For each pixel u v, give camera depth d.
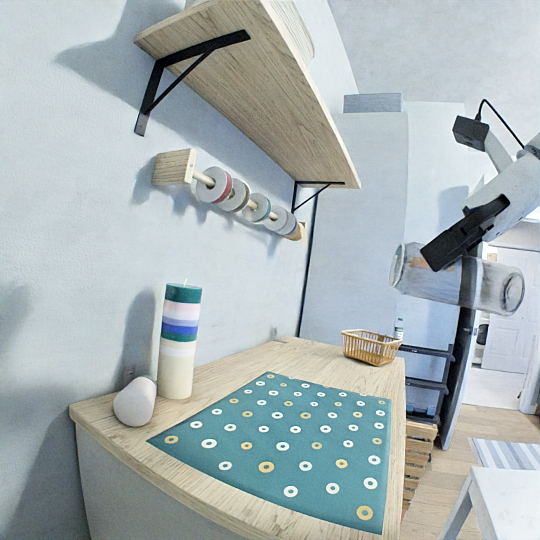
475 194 0.252
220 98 0.565
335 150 0.755
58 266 0.351
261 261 0.912
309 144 0.745
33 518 0.275
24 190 0.292
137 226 0.475
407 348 1.773
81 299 0.389
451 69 1.569
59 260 0.352
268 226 0.824
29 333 0.314
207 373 0.611
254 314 0.909
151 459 0.286
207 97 0.565
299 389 0.589
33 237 0.313
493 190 0.238
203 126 0.590
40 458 0.311
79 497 0.363
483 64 1.403
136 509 0.293
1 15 0.194
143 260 0.497
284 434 0.397
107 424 0.334
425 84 1.823
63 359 0.363
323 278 1.262
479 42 1.235
